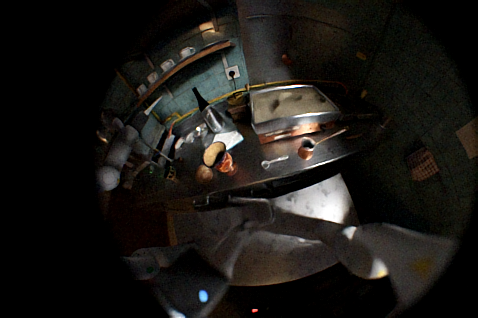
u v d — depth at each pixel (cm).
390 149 65.5
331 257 27.3
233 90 54.2
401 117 44.3
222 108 61.0
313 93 47.8
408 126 40.0
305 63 49.8
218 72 37.9
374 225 11.0
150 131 23.7
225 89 50.7
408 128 40.5
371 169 97.3
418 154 33.3
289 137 50.2
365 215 103.2
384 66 36.0
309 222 36.3
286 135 45.7
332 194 41.9
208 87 42.9
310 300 36.5
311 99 49.1
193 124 58.1
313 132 52.2
